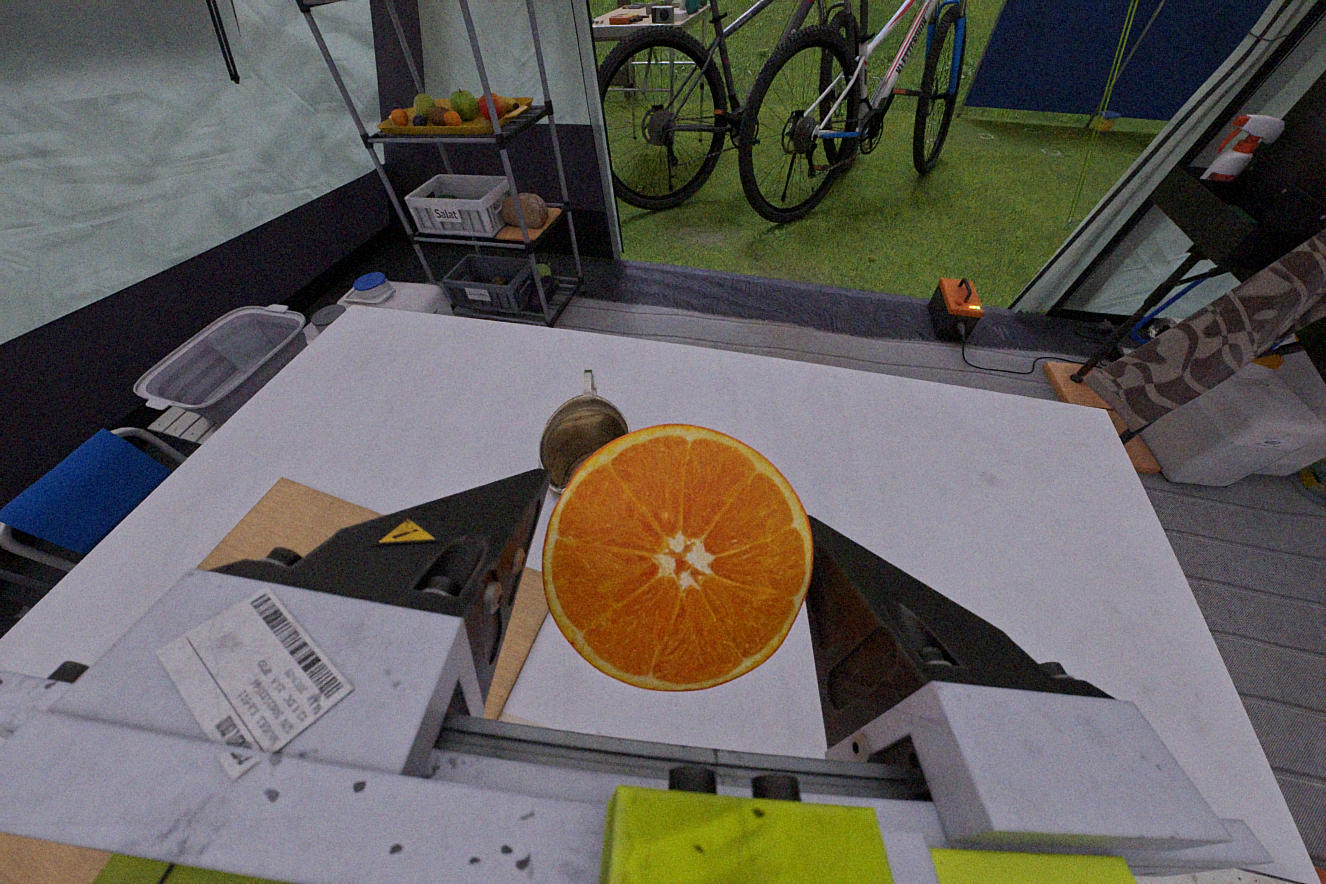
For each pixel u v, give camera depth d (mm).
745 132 1654
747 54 3609
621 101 3596
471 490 103
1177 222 869
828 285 1731
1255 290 729
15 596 1070
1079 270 1417
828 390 411
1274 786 211
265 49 1137
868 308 1622
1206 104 981
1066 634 267
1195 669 248
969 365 1412
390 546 76
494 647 91
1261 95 934
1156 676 248
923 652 77
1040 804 55
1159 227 1218
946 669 73
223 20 998
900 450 364
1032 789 57
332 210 1691
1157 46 2442
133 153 1034
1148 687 245
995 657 78
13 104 794
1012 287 1677
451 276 1592
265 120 1259
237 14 1038
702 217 2148
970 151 2588
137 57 911
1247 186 834
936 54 1871
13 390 1048
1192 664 250
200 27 969
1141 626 266
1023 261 1783
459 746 62
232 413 946
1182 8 2299
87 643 295
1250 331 755
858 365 1436
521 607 296
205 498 372
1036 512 321
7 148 850
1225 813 207
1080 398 1266
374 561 72
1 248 919
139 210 1107
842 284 1732
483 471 374
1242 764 218
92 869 213
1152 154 1094
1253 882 183
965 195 2203
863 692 85
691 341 1551
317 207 1613
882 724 77
